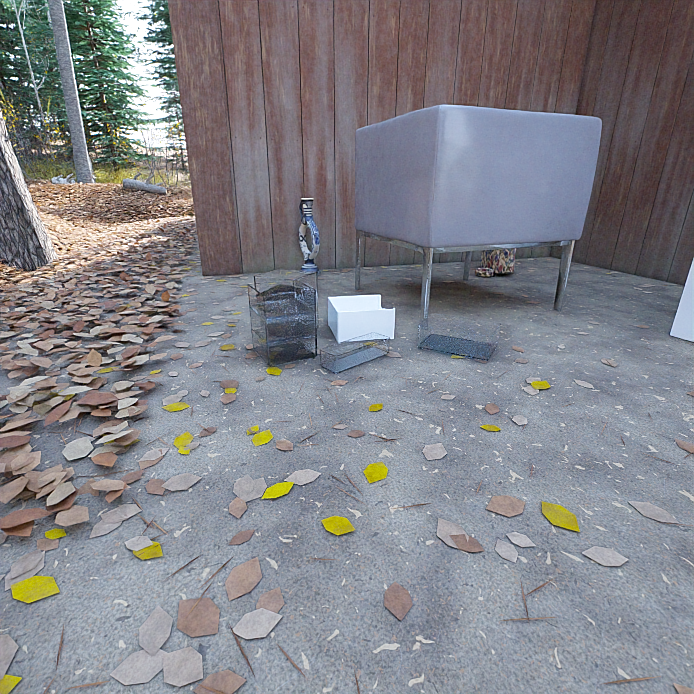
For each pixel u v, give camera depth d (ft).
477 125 4.294
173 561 1.919
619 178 8.217
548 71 8.488
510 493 2.354
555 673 1.487
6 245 10.168
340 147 7.789
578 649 1.564
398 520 2.160
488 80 8.183
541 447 2.768
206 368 3.925
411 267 8.765
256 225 7.824
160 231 14.133
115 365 3.979
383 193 5.406
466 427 2.992
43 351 4.207
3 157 10.123
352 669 1.496
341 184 8.033
